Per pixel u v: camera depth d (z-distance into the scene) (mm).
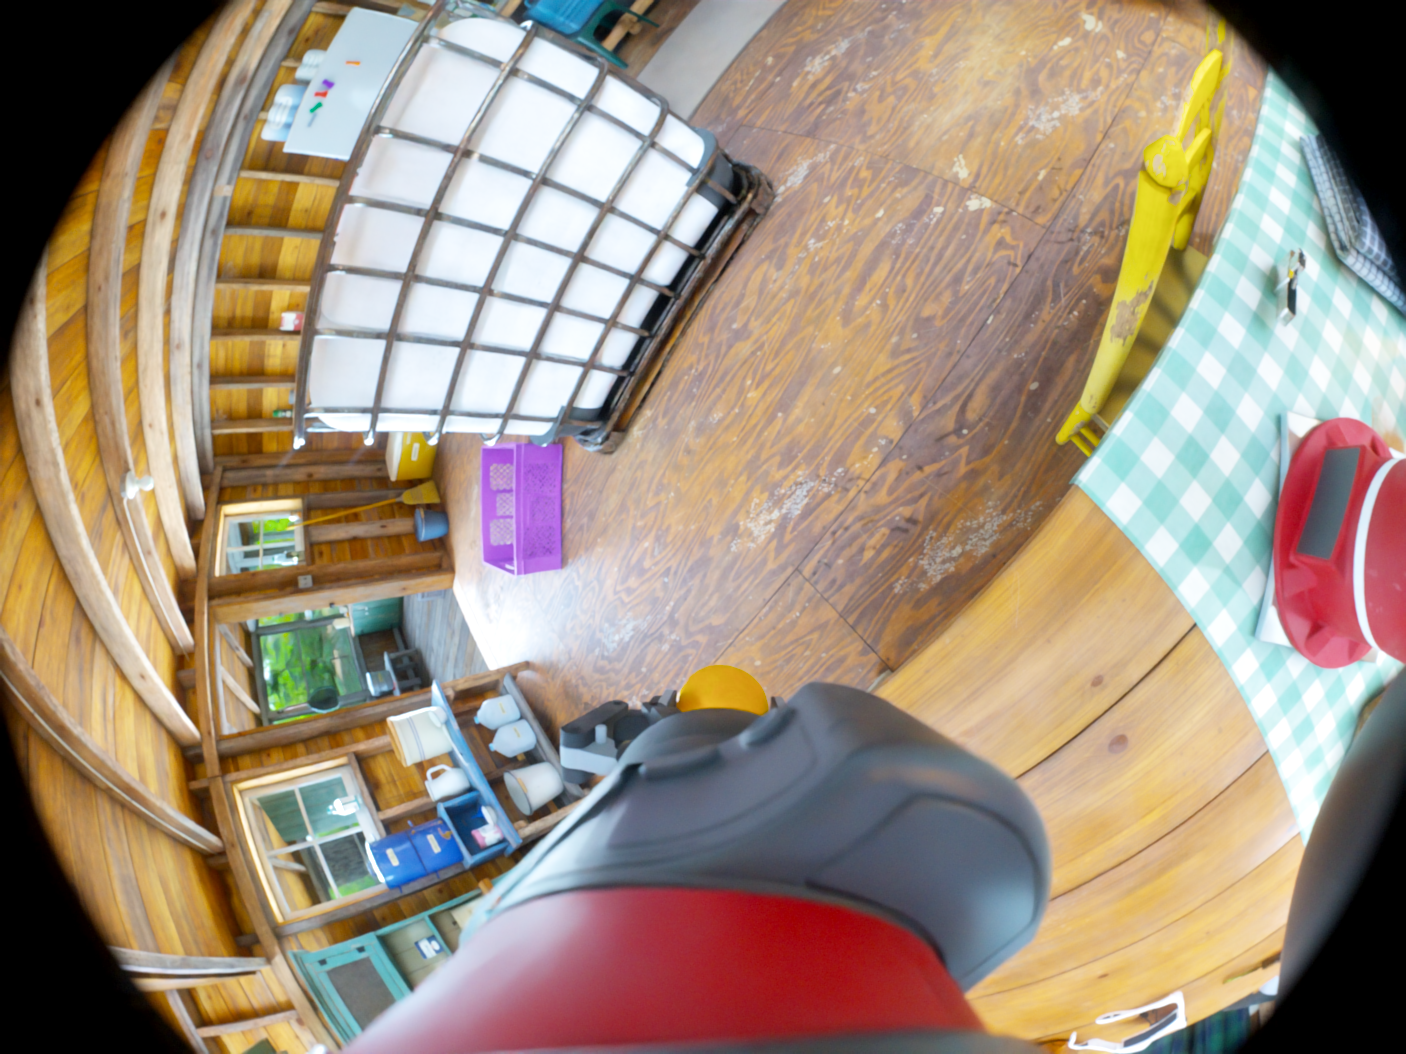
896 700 386
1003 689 321
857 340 1089
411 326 835
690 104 1298
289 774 1344
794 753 63
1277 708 135
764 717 87
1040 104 568
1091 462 264
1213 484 190
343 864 2716
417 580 2797
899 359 1026
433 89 422
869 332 1064
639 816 63
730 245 1292
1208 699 192
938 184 848
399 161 511
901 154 884
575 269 991
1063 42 398
